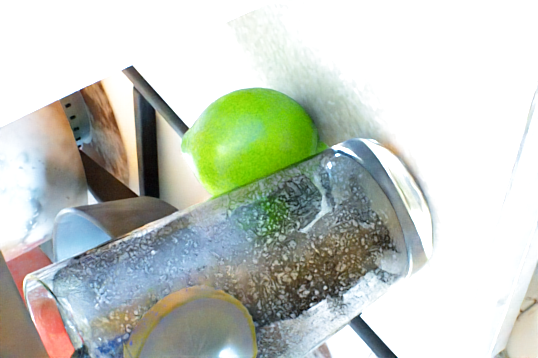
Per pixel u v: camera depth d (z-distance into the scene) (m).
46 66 0.328
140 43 0.345
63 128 0.763
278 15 0.487
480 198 0.419
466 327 0.469
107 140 0.813
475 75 0.389
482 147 0.404
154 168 0.746
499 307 0.473
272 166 0.473
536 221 0.433
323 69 0.475
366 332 0.571
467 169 0.418
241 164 0.473
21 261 0.986
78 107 0.823
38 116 0.753
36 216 0.775
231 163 0.474
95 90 0.787
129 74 0.689
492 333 0.490
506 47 0.368
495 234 0.422
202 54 0.568
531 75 0.363
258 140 0.472
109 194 0.787
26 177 0.754
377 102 0.451
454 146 0.419
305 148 0.480
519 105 0.375
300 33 0.478
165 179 0.750
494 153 0.399
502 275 0.448
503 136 0.391
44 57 0.326
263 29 0.504
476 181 0.416
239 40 0.528
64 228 0.719
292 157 0.476
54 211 0.784
